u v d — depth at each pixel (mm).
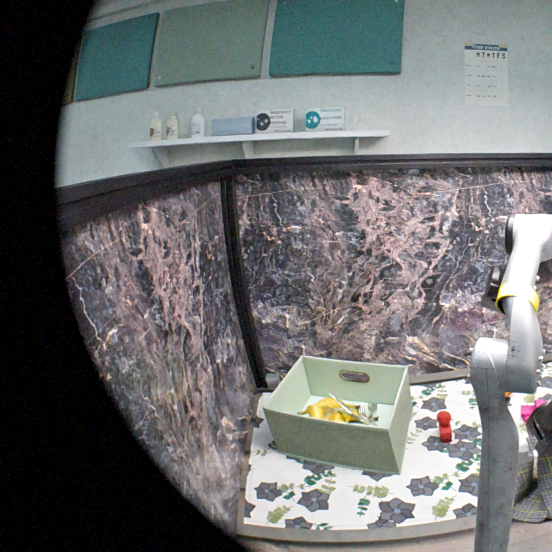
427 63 1814
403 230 1138
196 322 612
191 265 640
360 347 1112
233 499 460
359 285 1101
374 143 1763
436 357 1204
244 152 1433
